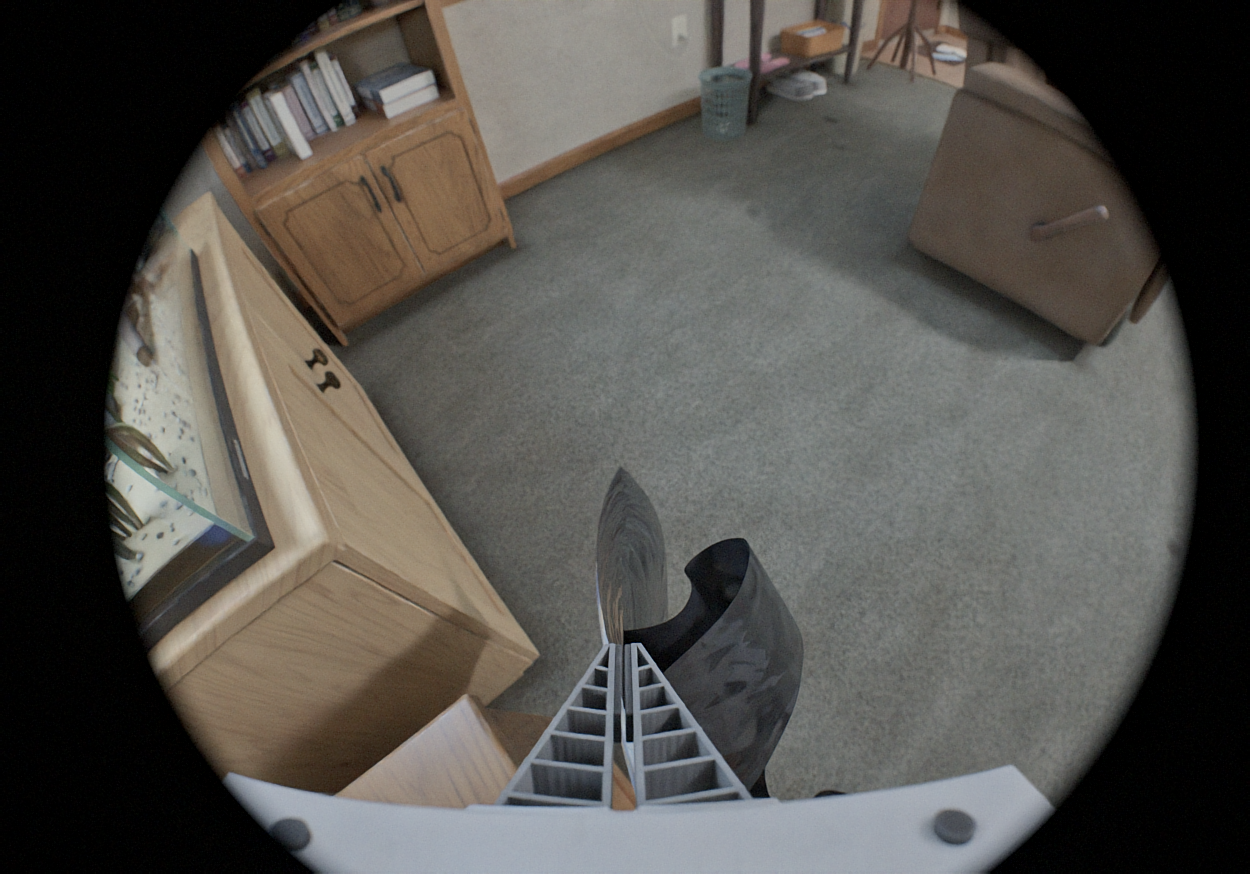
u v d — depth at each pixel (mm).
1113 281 1028
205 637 306
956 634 893
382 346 1482
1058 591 912
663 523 1077
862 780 775
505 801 82
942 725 807
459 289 1606
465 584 762
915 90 2343
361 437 776
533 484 1160
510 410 1293
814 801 62
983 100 1022
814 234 1623
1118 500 1004
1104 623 861
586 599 997
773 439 1177
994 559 966
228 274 570
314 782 588
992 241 1236
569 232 1737
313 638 412
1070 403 1165
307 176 1107
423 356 1438
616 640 196
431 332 1496
